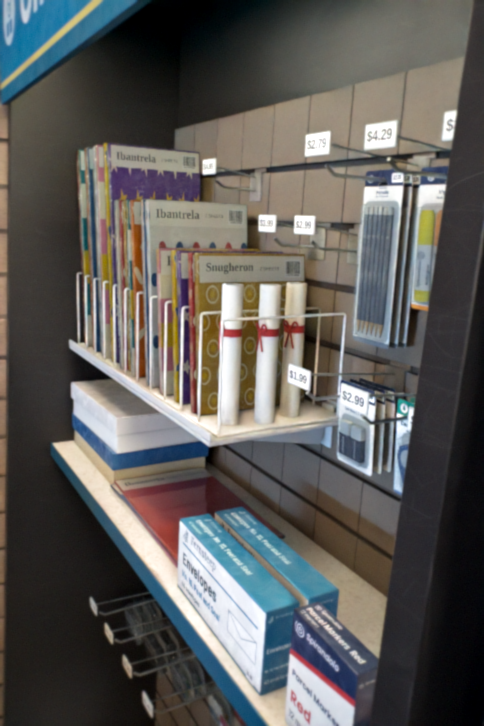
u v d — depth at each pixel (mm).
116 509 1178
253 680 740
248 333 982
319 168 1047
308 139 762
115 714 1770
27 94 1317
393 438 914
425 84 824
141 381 1147
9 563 1515
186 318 994
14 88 1194
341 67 978
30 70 1074
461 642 375
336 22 982
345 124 965
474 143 312
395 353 900
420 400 347
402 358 889
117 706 1768
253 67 1196
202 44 1368
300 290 926
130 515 1158
